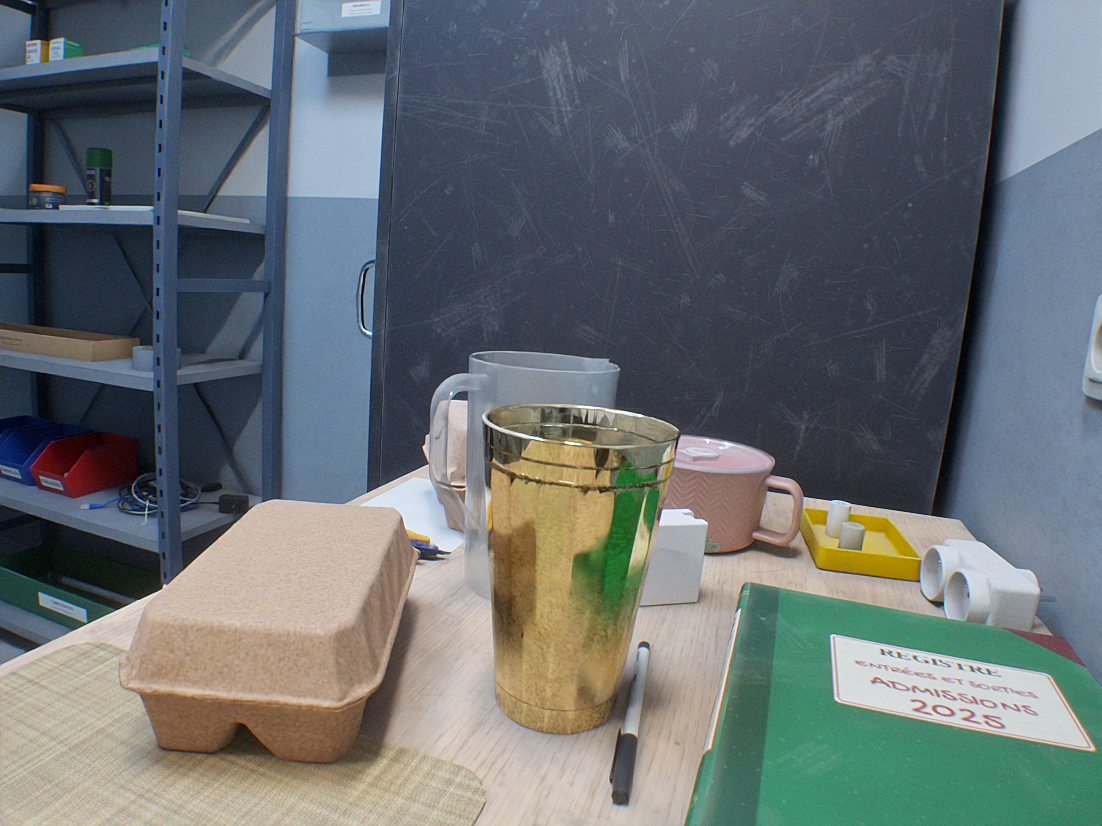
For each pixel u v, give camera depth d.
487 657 0.420
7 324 1.906
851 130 0.807
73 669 0.356
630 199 0.902
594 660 0.342
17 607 1.876
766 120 0.835
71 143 2.001
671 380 0.919
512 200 0.951
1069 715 0.346
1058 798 0.280
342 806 0.285
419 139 0.981
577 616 0.331
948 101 0.768
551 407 0.401
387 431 1.065
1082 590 0.479
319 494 1.878
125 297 2.007
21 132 2.068
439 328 1.013
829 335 0.849
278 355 1.826
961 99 0.763
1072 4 0.599
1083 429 0.516
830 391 0.858
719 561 0.604
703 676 0.416
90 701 0.332
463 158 0.965
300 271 1.797
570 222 0.931
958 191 0.779
